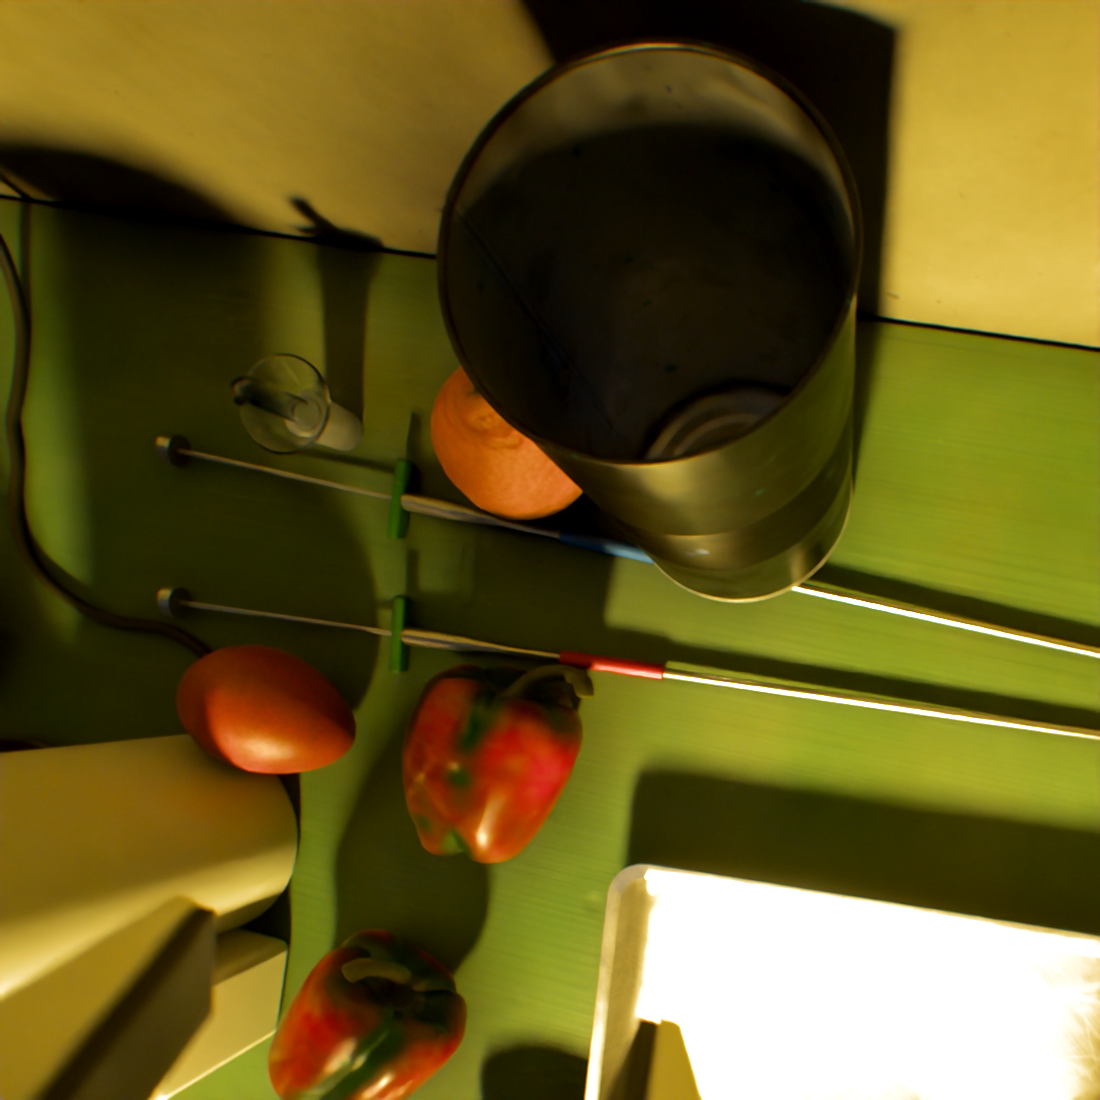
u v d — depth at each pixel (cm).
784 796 42.5
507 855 39.7
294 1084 40.4
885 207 30.4
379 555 44.6
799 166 23.3
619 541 41.9
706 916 43.2
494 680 41.1
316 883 46.8
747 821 42.9
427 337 43.2
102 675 47.7
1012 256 32.1
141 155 37.9
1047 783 40.6
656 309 33.0
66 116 35.5
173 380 45.5
